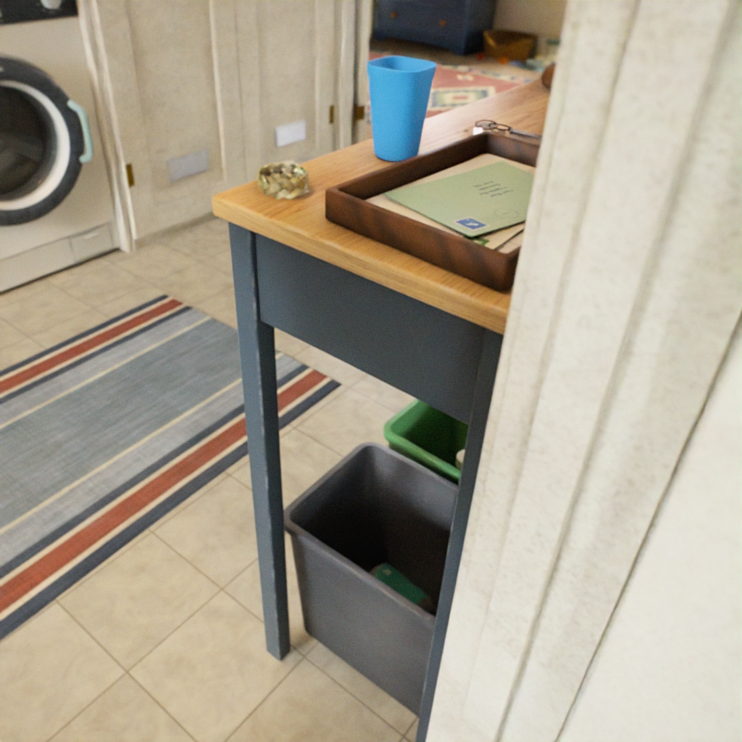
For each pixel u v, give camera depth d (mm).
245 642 1111
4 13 1674
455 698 588
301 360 1771
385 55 4972
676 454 341
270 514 877
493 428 420
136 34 1930
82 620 1131
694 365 314
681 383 322
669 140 266
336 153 754
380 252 555
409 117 701
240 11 2174
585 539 407
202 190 2349
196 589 1190
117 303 1968
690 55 248
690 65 250
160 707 1018
